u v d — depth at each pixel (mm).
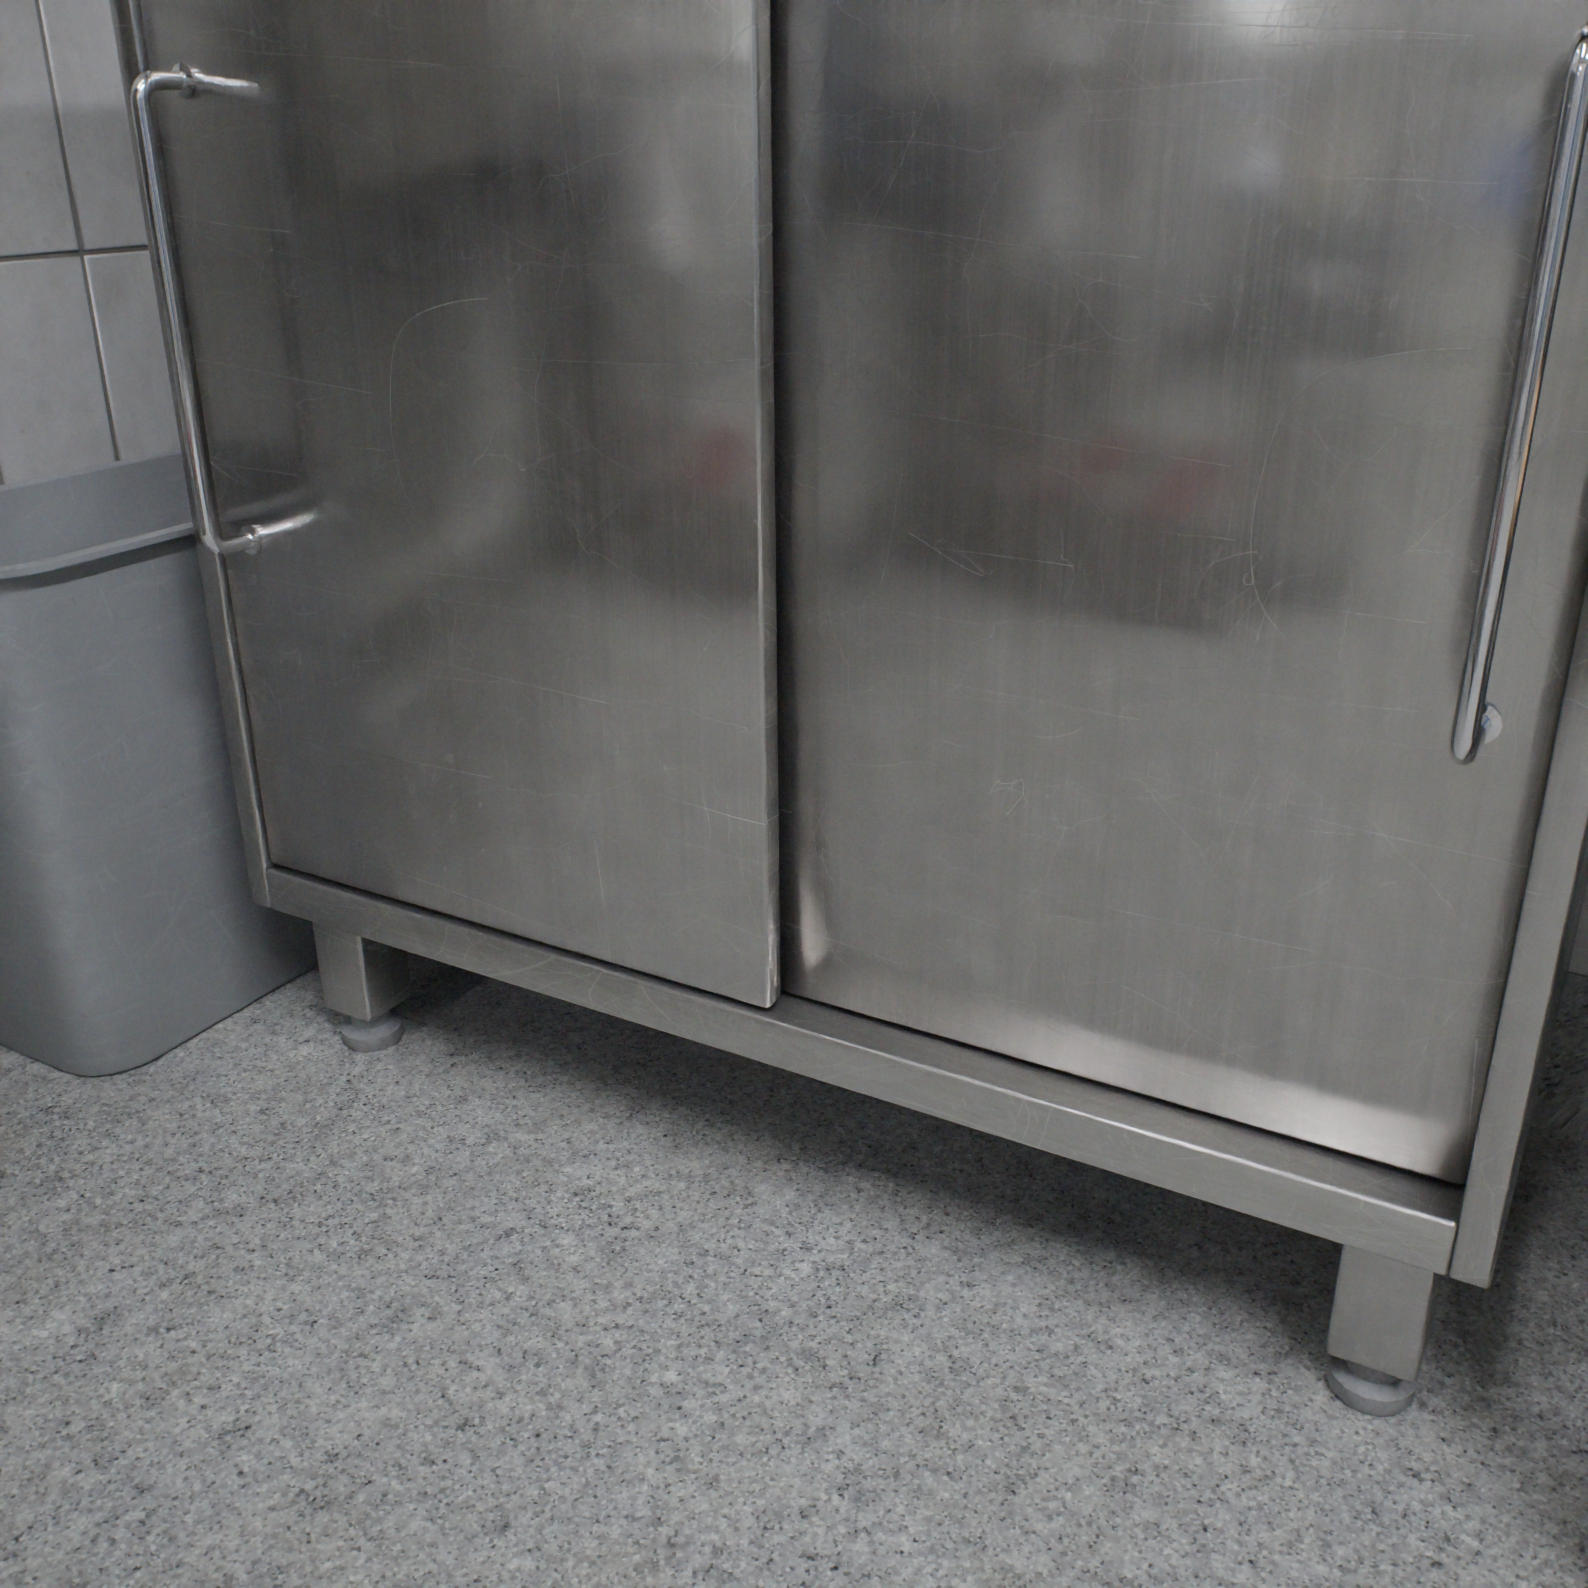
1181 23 615
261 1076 1096
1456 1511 747
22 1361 844
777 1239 932
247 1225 947
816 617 796
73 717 979
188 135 867
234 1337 859
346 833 1006
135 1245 931
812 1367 836
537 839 921
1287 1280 897
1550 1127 1027
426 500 872
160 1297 889
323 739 985
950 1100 829
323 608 944
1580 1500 752
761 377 742
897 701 789
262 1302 885
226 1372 835
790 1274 904
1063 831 767
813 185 716
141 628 1007
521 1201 967
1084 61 638
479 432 837
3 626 932
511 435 827
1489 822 663
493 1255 921
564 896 927
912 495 745
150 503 1227
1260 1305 878
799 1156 1007
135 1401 817
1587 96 513
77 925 1034
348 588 927
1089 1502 753
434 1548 731
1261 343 642
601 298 769
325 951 1098
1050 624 733
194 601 1038
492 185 778
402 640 920
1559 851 629
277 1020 1165
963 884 808
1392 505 638
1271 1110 763
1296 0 593
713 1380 828
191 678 1053
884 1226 943
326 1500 757
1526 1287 890
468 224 793
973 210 683
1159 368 666
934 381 719
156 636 1019
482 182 780
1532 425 556
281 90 823
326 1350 850
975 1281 897
